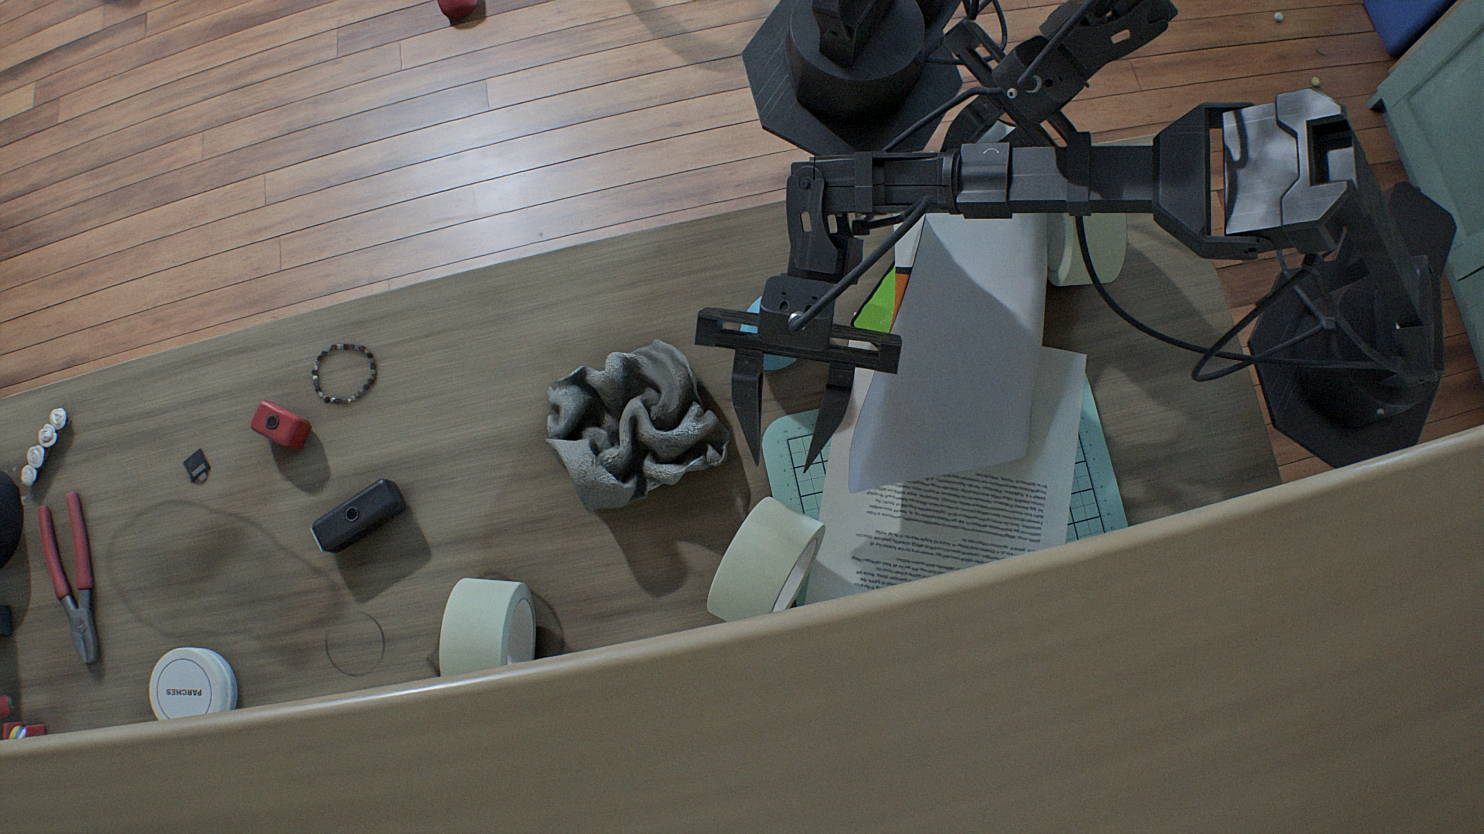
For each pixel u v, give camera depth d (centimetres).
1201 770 7.2
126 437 85.2
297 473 83.8
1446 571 7.5
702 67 188.0
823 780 7.4
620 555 81.4
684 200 181.4
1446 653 7.3
